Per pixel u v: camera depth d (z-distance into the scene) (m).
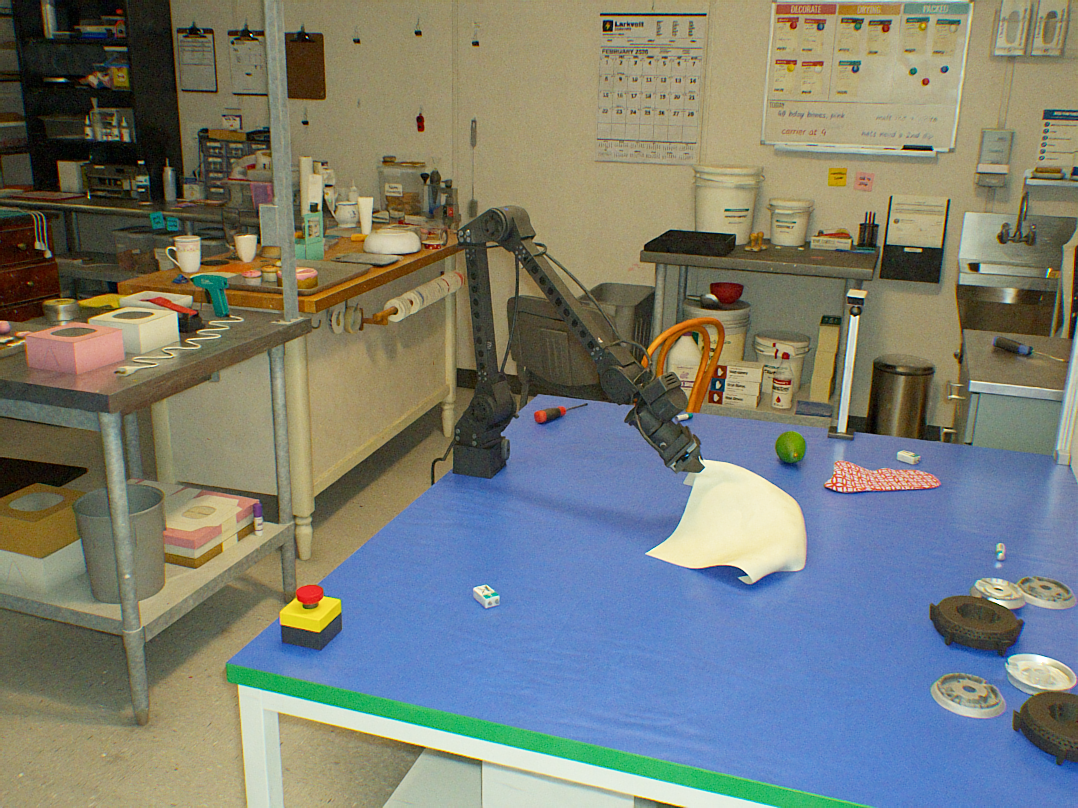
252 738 1.574
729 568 1.860
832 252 4.375
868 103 4.423
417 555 1.885
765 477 2.283
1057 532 2.037
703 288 4.901
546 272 2.036
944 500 2.179
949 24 4.237
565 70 4.834
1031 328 4.211
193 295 3.262
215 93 5.495
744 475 1.986
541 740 1.391
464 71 5.000
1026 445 2.532
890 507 2.138
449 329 4.569
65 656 2.936
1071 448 2.395
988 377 2.556
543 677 1.515
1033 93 4.217
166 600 2.702
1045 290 4.057
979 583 1.770
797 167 4.606
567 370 3.796
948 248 4.489
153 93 5.379
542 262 2.049
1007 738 1.397
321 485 3.558
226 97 5.480
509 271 5.211
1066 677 1.525
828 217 4.621
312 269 3.310
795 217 4.473
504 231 2.044
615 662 1.557
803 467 2.346
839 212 4.599
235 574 2.920
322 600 1.609
